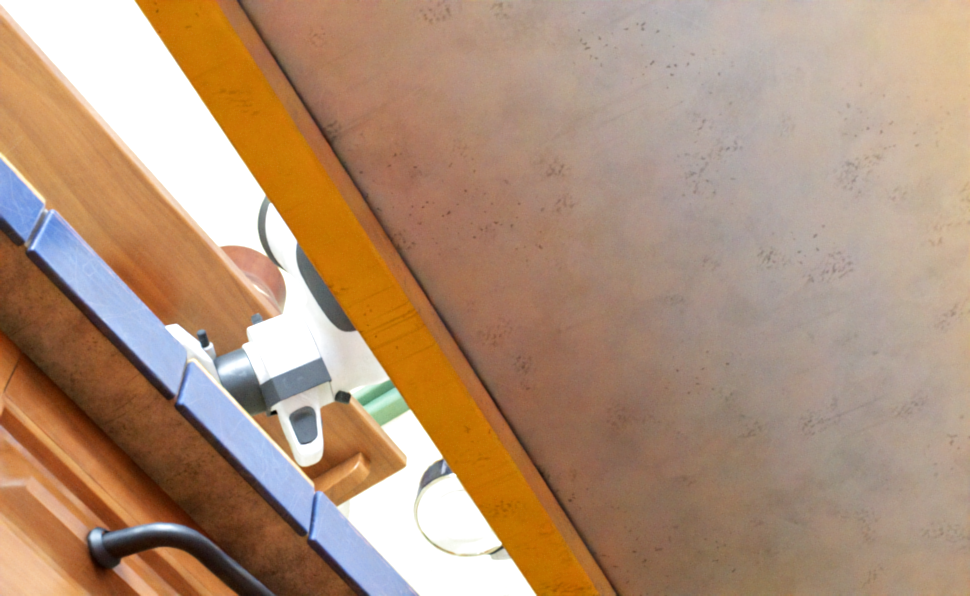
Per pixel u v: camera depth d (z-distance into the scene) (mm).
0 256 715
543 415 674
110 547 696
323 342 1294
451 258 633
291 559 811
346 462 1706
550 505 681
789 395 670
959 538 712
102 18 2217
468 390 637
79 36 2116
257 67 561
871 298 645
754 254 633
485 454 651
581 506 701
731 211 623
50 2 2093
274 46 585
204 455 775
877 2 578
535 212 622
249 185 2367
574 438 681
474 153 609
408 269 632
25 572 646
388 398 2136
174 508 775
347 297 611
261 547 806
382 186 616
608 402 671
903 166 613
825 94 597
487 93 595
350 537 837
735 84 594
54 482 711
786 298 644
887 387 668
